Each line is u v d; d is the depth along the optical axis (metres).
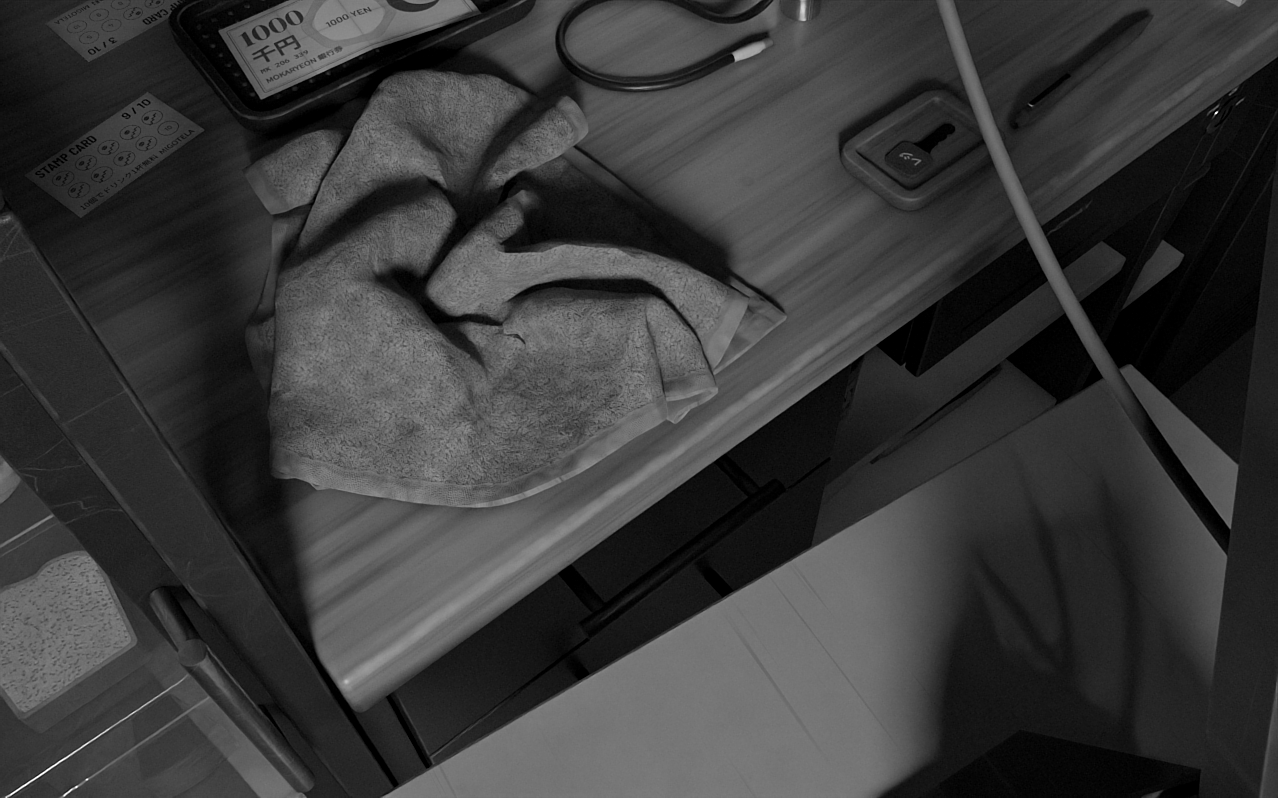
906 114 0.701
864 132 0.694
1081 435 0.564
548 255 0.591
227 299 0.652
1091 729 0.485
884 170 0.683
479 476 0.576
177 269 0.666
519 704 0.745
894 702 0.494
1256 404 0.240
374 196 0.656
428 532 0.568
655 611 0.793
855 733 0.487
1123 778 0.465
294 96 0.735
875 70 0.739
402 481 0.572
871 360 1.018
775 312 0.628
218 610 0.446
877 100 0.724
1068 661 0.502
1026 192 0.678
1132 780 0.464
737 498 0.751
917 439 1.241
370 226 0.607
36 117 0.739
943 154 0.689
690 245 0.658
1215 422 1.637
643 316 0.572
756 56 0.750
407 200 0.632
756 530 0.816
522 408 0.598
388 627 0.541
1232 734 0.273
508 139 0.702
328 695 0.549
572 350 0.594
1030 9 0.767
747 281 0.648
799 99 0.727
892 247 0.658
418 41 0.758
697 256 0.653
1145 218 1.030
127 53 0.771
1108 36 0.750
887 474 1.218
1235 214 1.168
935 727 0.488
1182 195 1.104
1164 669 0.498
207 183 0.702
